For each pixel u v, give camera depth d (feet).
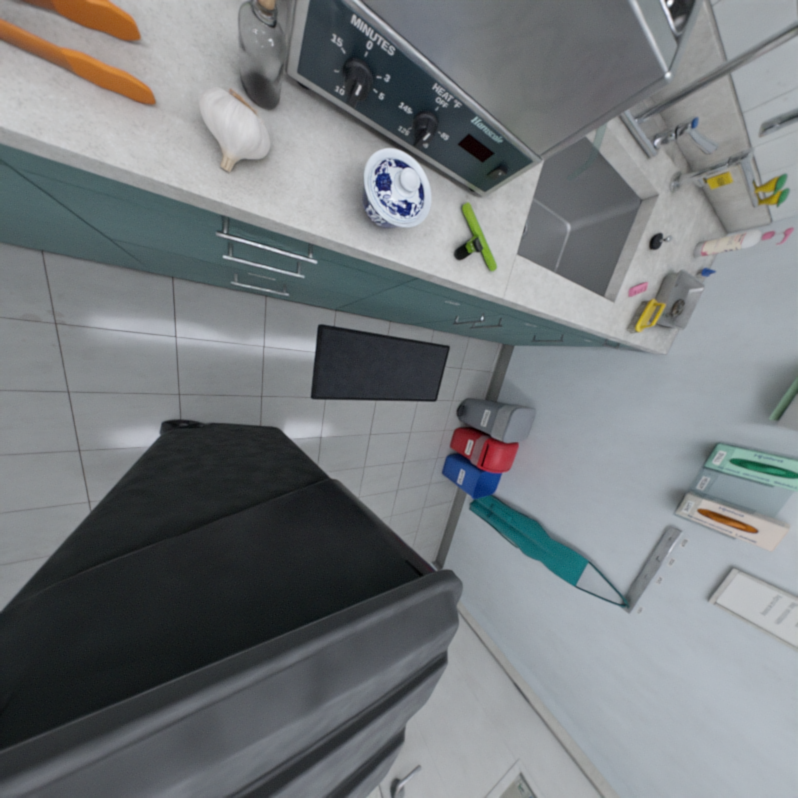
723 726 3.242
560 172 2.212
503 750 4.243
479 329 4.026
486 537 6.474
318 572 1.326
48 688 0.717
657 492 3.807
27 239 2.068
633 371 4.074
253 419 4.037
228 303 3.385
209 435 3.131
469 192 1.445
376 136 1.147
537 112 0.947
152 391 3.324
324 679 0.924
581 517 4.659
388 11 0.719
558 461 5.022
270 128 0.978
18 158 1.009
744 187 2.538
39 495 3.151
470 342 5.650
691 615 3.493
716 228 3.088
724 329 3.303
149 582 1.084
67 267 2.650
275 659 0.861
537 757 4.210
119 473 3.457
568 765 4.162
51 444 3.046
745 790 3.092
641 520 3.954
